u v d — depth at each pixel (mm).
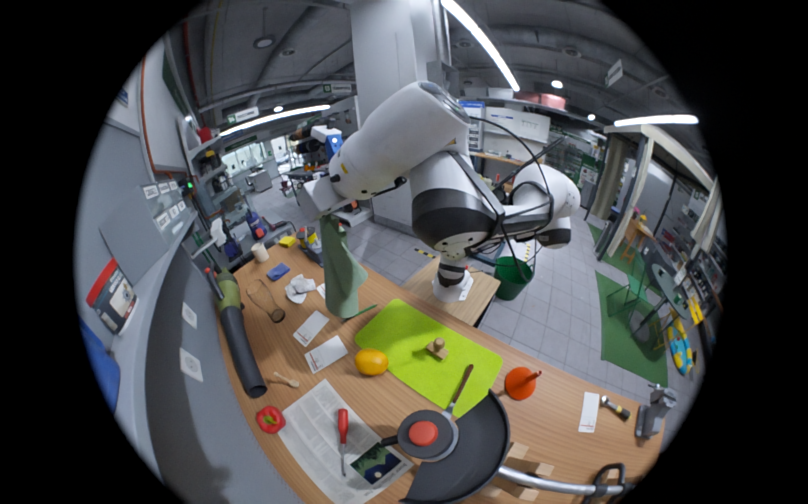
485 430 193
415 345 499
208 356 332
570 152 4492
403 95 131
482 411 226
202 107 1418
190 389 161
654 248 1131
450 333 518
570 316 1306
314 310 616
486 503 119
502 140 3033
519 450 209
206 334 400
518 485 100
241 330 435
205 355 333
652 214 1716
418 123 141
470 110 3028
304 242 816
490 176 3745
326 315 599
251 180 6888
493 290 826
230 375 379
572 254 1997
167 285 276
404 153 172
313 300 652
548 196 221
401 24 774
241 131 4007
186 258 502
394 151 170
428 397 379
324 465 228
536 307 1477
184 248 504
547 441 206
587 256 1926
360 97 1659
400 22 757
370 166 195
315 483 180
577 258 1921
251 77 2381
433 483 134
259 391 328
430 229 199
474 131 3087
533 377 306
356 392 399
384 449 278
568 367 947
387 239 2528
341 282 411
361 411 358
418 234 223
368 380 426
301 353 484
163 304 220
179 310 297
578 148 4228
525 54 2169
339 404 370
